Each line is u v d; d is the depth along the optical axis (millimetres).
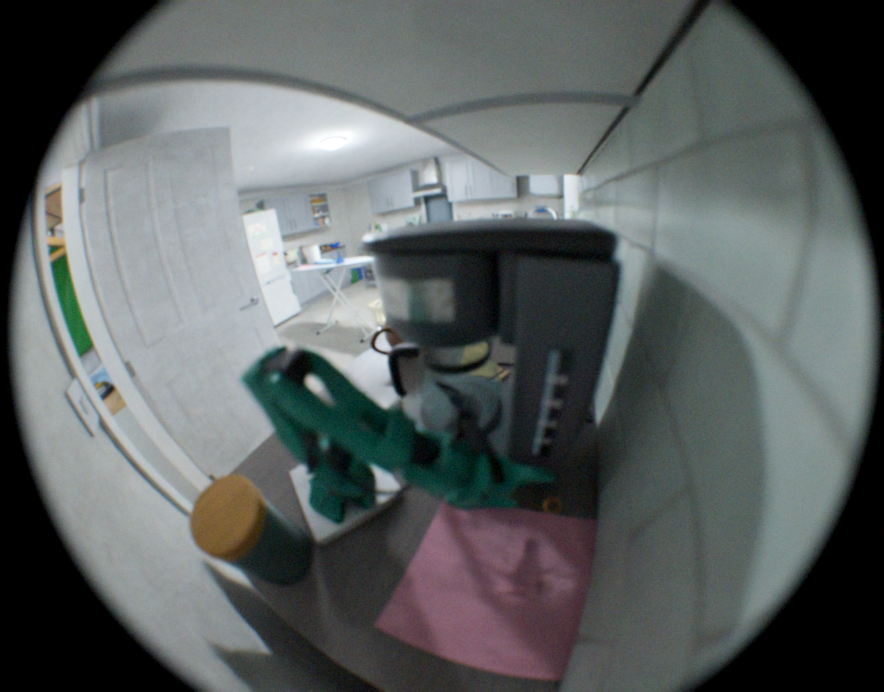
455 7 64
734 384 72
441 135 347
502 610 155
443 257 206
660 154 142
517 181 3560
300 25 54
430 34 92
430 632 138
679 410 128
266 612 177
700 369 109
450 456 222
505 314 230
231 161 808
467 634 133
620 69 102
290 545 186
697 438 97
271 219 3065
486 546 232
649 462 154
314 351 193
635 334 255
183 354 771
